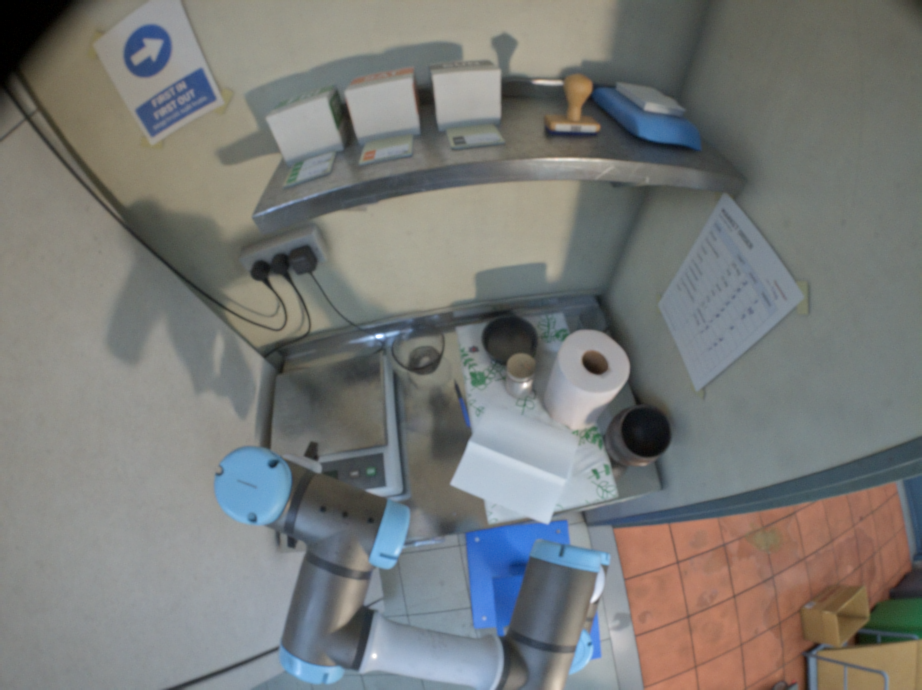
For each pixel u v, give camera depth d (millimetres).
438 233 607
